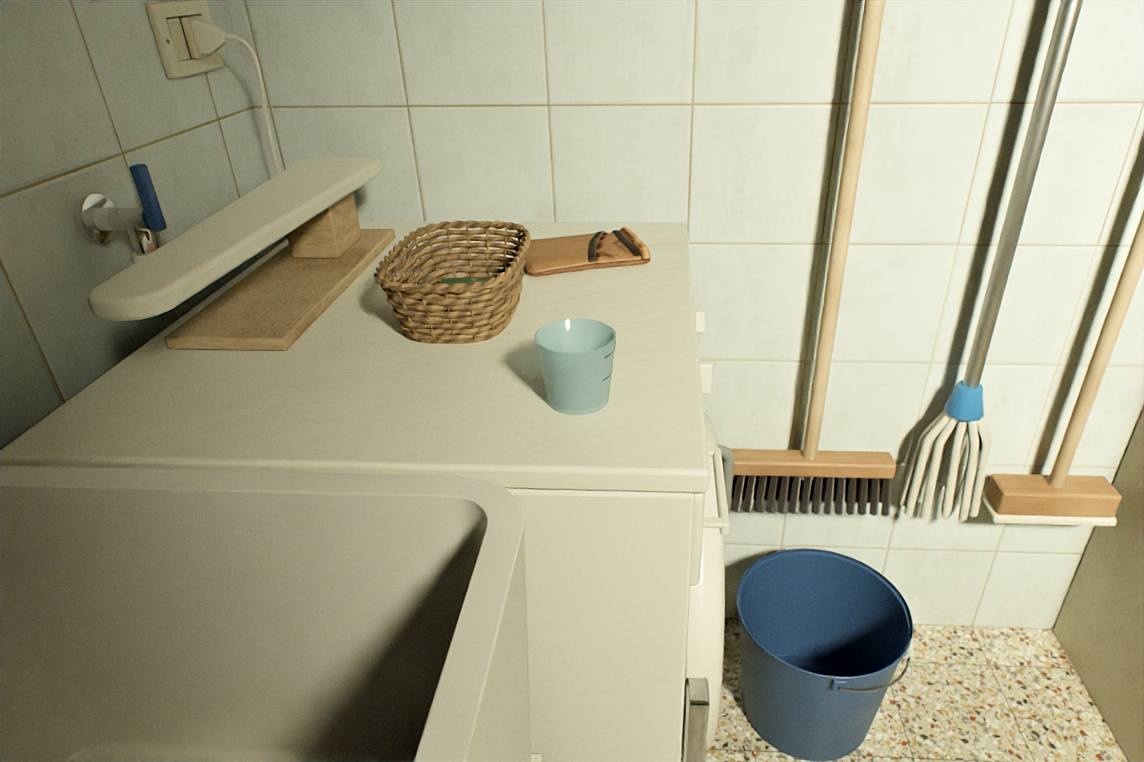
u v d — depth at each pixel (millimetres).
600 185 1083
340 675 552
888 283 1132
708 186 1074
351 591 511
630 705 672
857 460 1227
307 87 1038
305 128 1067
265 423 602
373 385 653
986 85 984
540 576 597
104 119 775
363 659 543
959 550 1390
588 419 599
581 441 572
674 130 1037
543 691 669
